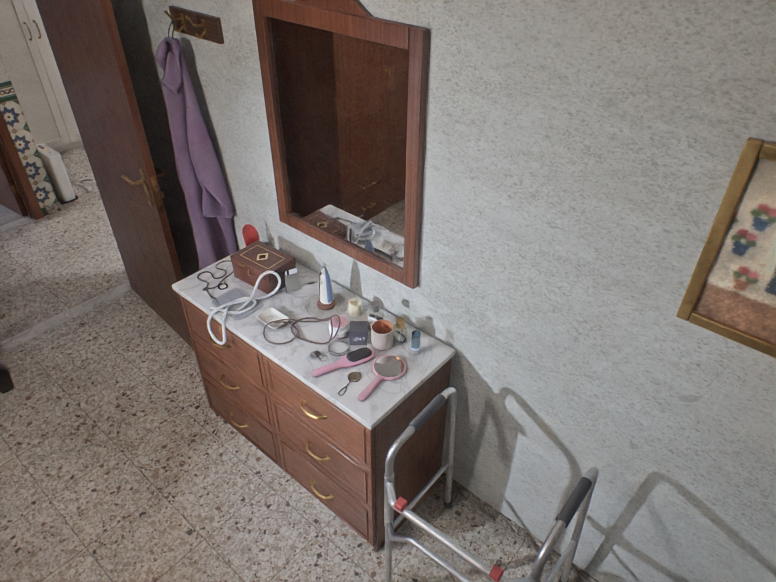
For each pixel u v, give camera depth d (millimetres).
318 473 2247
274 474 2564
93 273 3781
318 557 2263
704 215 1273
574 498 1535
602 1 1209
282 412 2204
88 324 3371
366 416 1788
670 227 1336
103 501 2451
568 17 1270
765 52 1065
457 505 2449
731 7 1068
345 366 1948
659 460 1676
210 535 2332
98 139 2828
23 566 2225
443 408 2204
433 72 1574
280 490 2500
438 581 2191
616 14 1203
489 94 1490
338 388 1881
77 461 2611
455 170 1681
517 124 1476
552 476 2027
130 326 3360
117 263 3876
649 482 1740
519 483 2174
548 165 1472
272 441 2416
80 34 2398
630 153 1318
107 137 2714
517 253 1670
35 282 3697
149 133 2864
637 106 1260
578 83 1323
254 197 2487
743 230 1223
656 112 1240
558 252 1574
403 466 2128
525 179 1537
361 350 1996
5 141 3956
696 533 1710
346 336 2085
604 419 1743
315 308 2209
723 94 1141
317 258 2380
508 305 1789
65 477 2544
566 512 1502
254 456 2640
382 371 1931
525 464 2097
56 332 3313
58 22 2531
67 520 2380
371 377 1922
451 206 1756
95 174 3132
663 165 1281
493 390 2024
